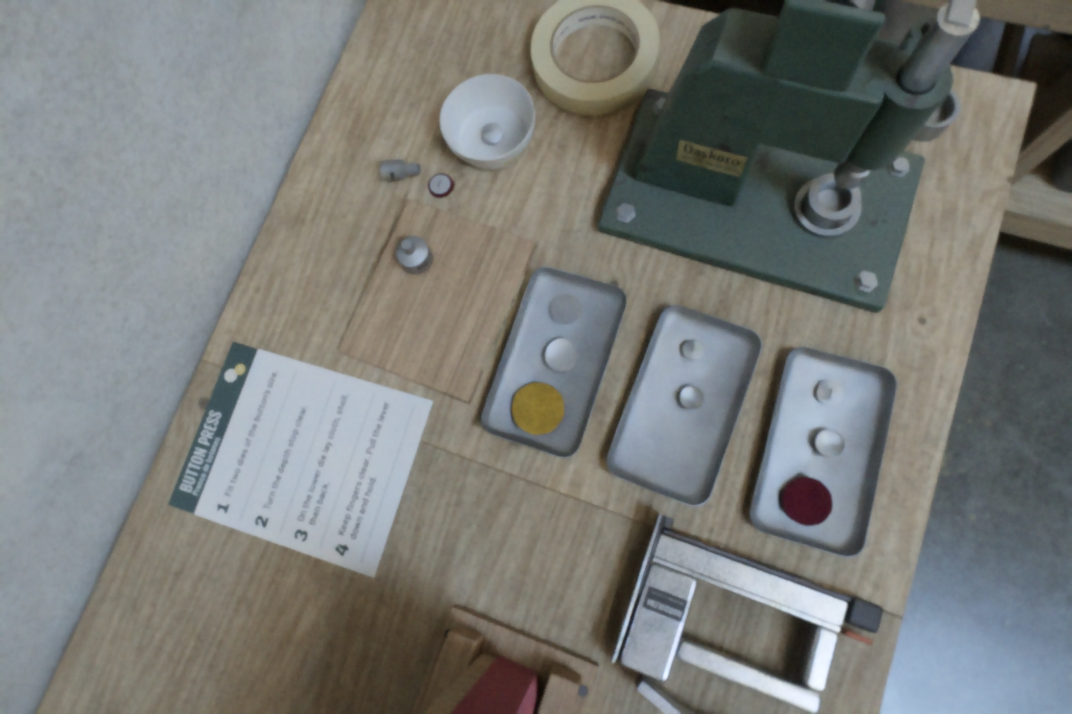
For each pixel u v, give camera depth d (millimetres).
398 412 597
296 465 597
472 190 640
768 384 568
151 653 573
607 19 655
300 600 570
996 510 1348
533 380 590
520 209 630
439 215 624
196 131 556
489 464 579
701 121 488
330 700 549
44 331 479
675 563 522
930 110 411
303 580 573
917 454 542
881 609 498
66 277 483
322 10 661
